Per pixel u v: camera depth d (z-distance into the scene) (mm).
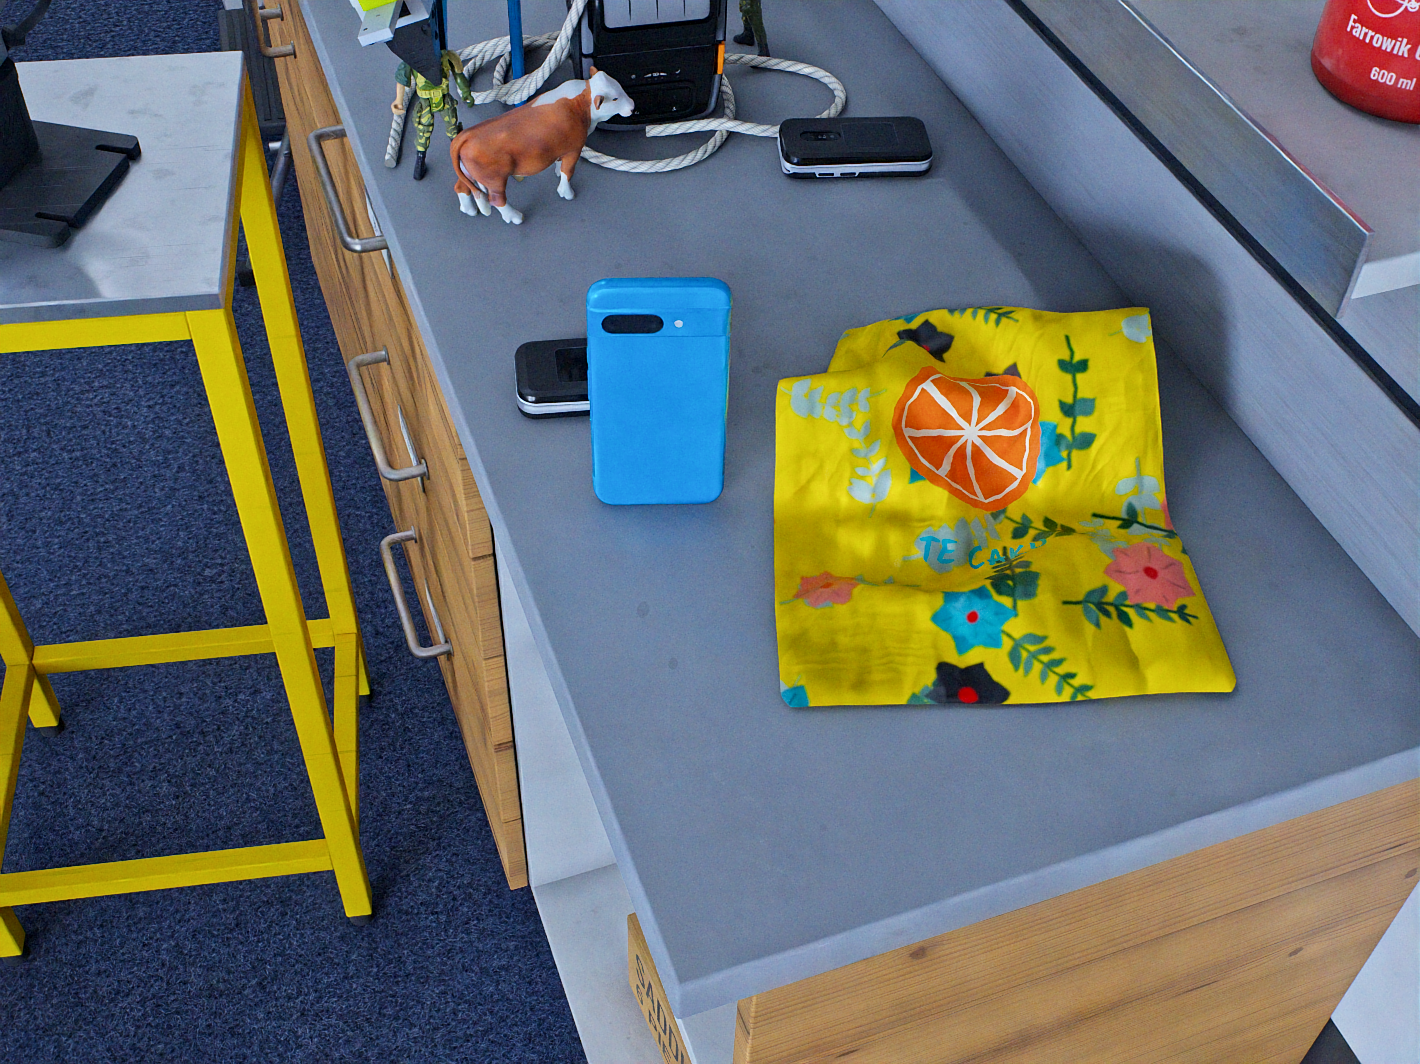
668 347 807
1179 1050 992
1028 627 813
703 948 702
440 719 1834
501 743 1407
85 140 1157
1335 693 812
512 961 1627
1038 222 1087
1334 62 627
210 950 1624
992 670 805
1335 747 789
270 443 2139
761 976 707
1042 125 1084
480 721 1455
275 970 1611
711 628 829
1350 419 851
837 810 754
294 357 1465
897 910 718
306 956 1623
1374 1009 1014
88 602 1937
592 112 1057
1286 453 911
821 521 876
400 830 1730
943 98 1193
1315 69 641
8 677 1690
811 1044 788
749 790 760
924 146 1112
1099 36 678
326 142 1586
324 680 1867
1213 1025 982
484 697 1368
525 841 1532
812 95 1189
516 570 858
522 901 1675
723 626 830
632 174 1111
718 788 760
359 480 2096
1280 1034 1042
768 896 721
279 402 2196
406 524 1741
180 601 1943
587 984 1495
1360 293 571
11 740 1634
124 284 1060
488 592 1258
